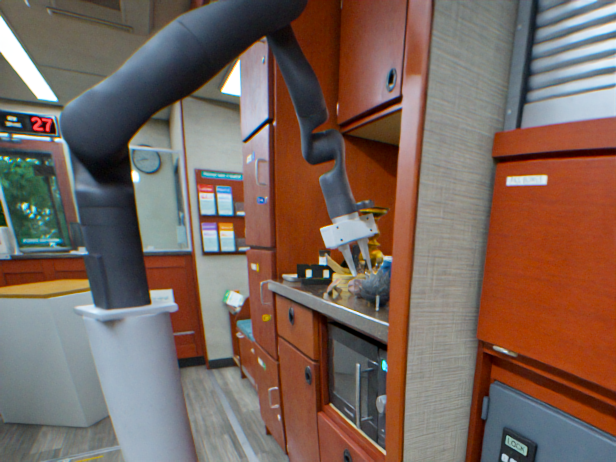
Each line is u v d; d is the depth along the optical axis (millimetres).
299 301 1151
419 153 582
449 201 659
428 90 540
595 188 537
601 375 620
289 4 540
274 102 1141
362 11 1003
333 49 1153
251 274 1693
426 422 858
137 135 2949
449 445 932
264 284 1534
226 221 2667
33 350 1760
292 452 1688
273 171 1257
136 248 588
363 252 1011
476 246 740
